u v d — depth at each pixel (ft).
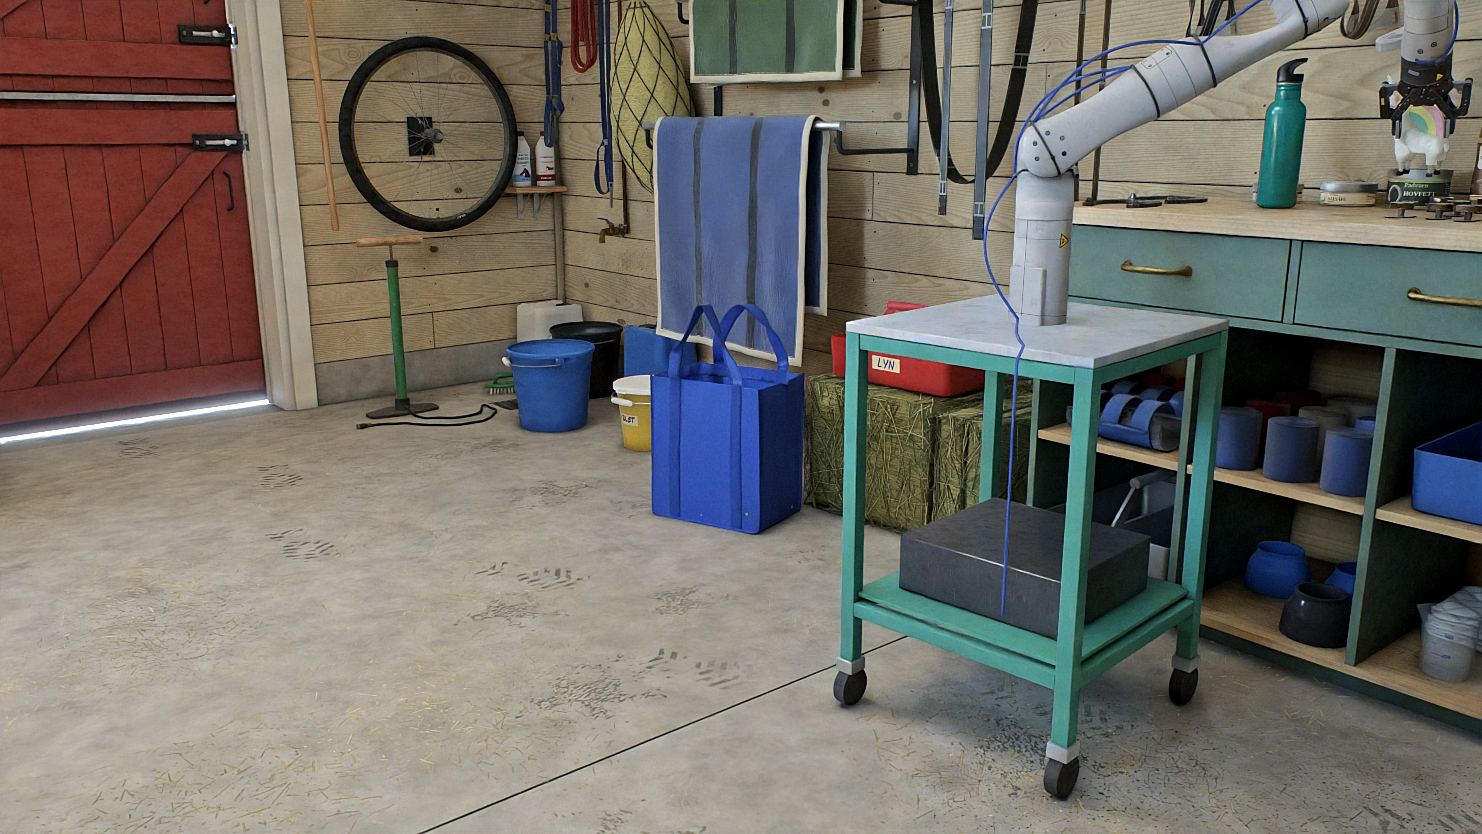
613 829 5.792
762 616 8.269
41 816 5.942
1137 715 6.895
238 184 13.912
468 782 6.209
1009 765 6.360
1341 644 7.245
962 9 10.434
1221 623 7.616
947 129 9.932
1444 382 7.089
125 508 10.637
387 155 14.424
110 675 7.436
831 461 10.347
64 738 6.685
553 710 6.956
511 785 6.178
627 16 12.940
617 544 9.686
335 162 14.037
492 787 6.161
